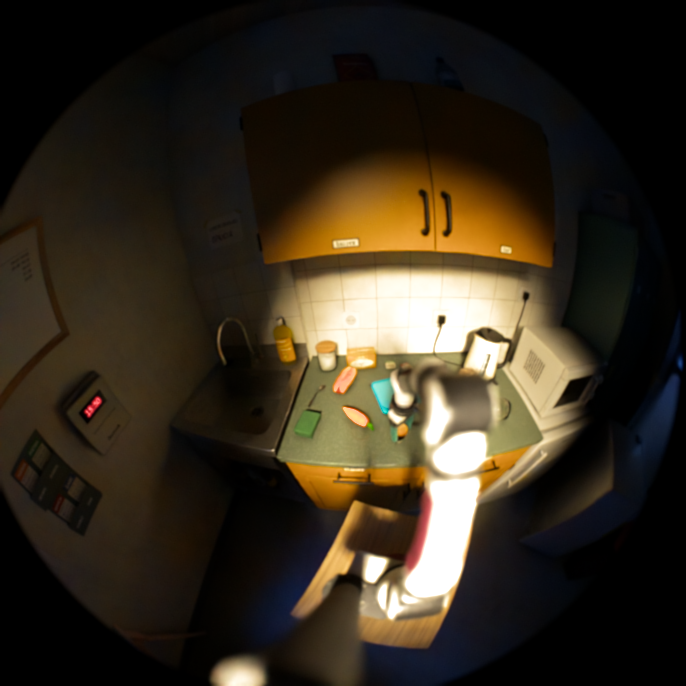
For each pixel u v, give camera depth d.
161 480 0.628
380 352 1.024
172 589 0.310
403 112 0.260
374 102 0.254
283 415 0.772
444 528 0.121
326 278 0.860
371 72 0.215
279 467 0.758
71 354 0.312
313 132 0.335
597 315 0.381
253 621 0.370
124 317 0.556
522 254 0.398
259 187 0.440
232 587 0.579
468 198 0.366
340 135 0.335
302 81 0.335
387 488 0.723
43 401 0.169
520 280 0.666
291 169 0.405
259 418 1.036
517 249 0.396
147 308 0.676
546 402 0.496
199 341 1.034
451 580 0.090
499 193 0.324
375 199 0.429
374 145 0.340
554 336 0.557
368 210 0.449
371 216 0.456
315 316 0.969
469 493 0.125
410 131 0.294
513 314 0.765
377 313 0.913
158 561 0.369
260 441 0.673
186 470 0.805
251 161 0.393
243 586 0.602
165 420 0.747
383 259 0.775
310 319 0.982
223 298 0.984
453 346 0.934
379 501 0.847
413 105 0.237
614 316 0.253
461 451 0.135
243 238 0.805
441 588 0.088
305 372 1.038
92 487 0.258
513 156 0.231
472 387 0.146
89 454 0.315
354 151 0.359
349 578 0.214
